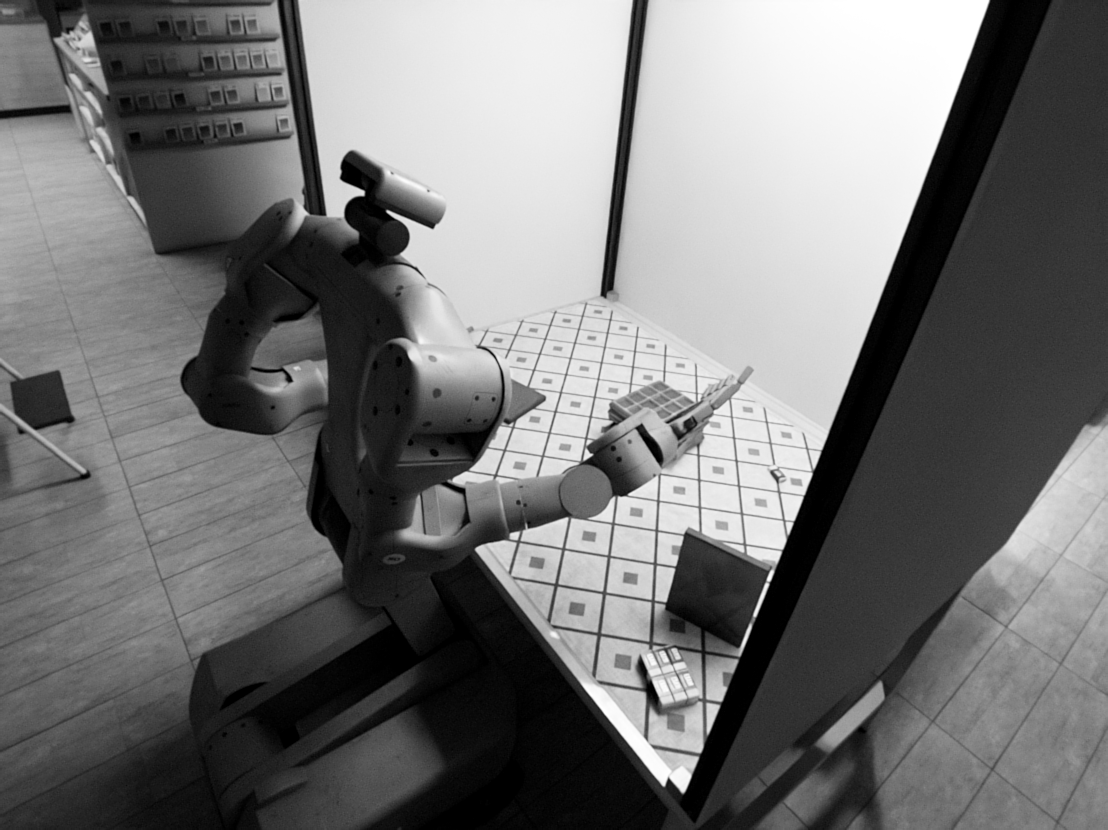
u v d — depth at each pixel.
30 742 1.513
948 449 0.576
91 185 4.785
